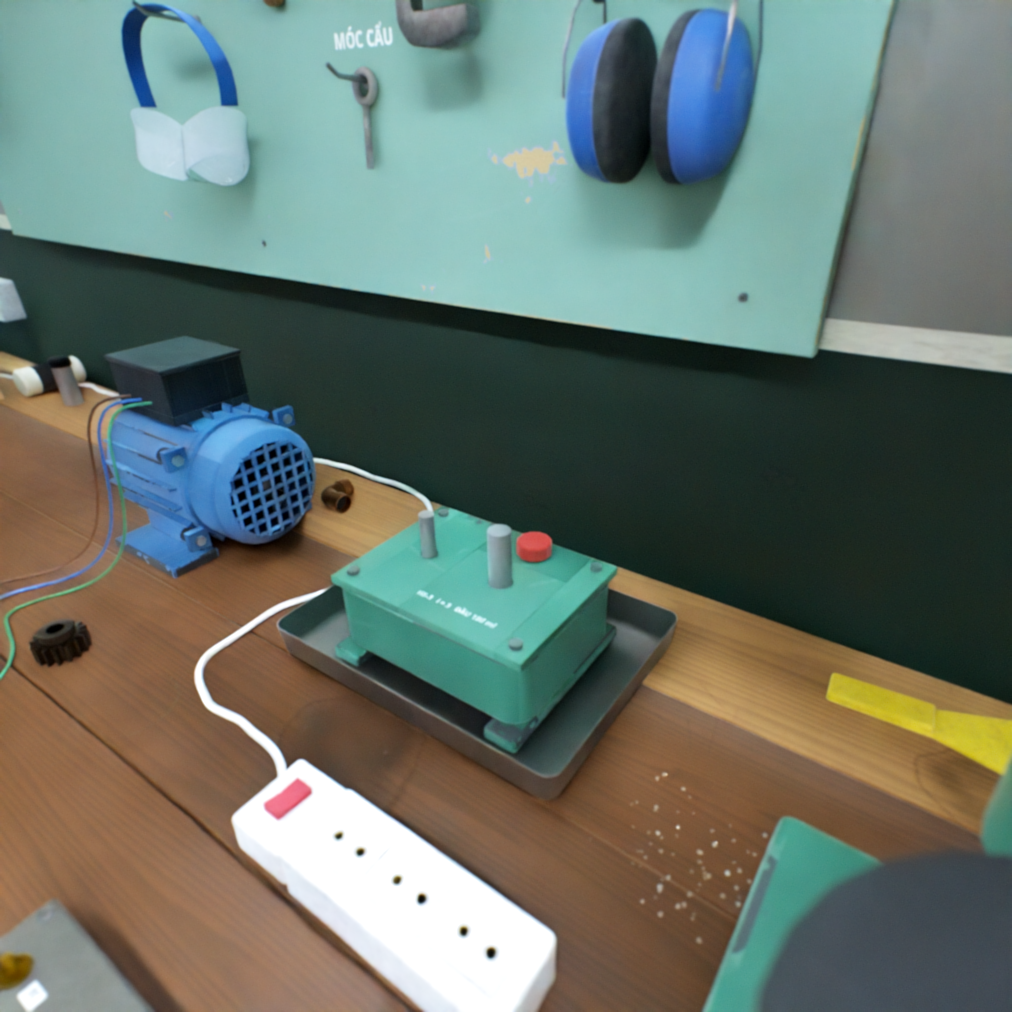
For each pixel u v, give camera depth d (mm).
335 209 761
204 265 946
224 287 1003
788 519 638
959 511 553
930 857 219
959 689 581
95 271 1200
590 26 531
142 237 1005
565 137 576
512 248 649
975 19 437
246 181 827
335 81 691
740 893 432
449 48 564
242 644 648
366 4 636
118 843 472
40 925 403
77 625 650
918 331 518
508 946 372
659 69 442
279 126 760
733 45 433
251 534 725
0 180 1179
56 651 623
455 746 523
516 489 826
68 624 639
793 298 523
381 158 696
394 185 700
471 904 392
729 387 619
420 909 390
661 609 627
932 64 456
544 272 639
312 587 726
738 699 573
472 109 615
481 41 586
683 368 638
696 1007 379
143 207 972
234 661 627
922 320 514
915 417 543
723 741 535
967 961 194
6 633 672
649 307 593
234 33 743
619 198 570
